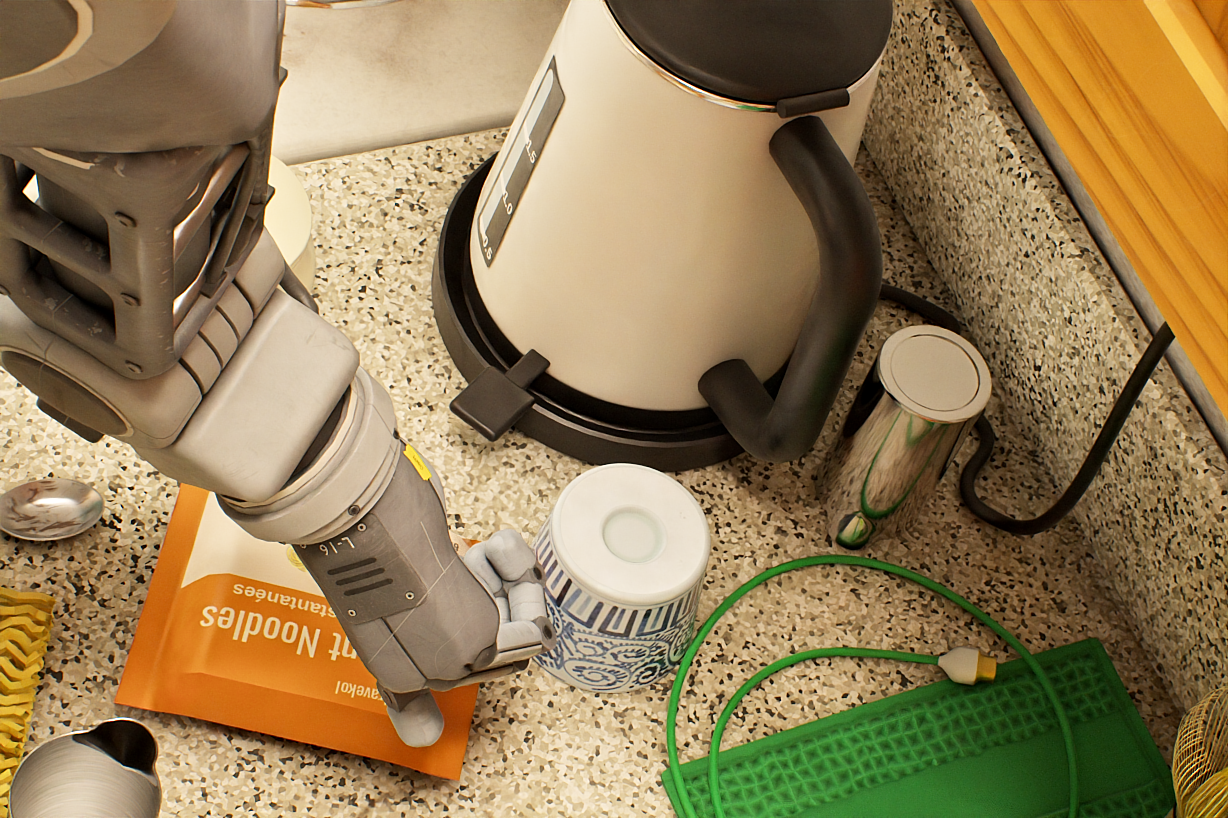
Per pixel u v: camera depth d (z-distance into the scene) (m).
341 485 0.828
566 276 1.060
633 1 0.975
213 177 0.687
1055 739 1.095
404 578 0.863
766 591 1.105
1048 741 1.094
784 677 1.083
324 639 1.001
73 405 0.783
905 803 1.060
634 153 1.000
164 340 0.715
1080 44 0.549
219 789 0.995
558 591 1.024
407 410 1.113
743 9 0.980
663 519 1.035
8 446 1.056
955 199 1.195
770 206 1.017
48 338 0.756
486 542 0.937
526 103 1.067
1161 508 1.100
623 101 0.989
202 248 0.727
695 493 1.125
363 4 1.242
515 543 0.923
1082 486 1.064
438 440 1.108
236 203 0.720
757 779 1.050
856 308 0.972
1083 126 0.555
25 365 0.773
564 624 1.032
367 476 0.833
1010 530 1.142
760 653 1.087
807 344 0.996
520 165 1.062
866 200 0.967
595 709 1.053
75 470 1.058
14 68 0.497
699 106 0.974
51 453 1.059
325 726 0.992
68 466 1.058
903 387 1.063
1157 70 0.527
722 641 1.086
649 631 1.029
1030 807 1.073
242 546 1.014
